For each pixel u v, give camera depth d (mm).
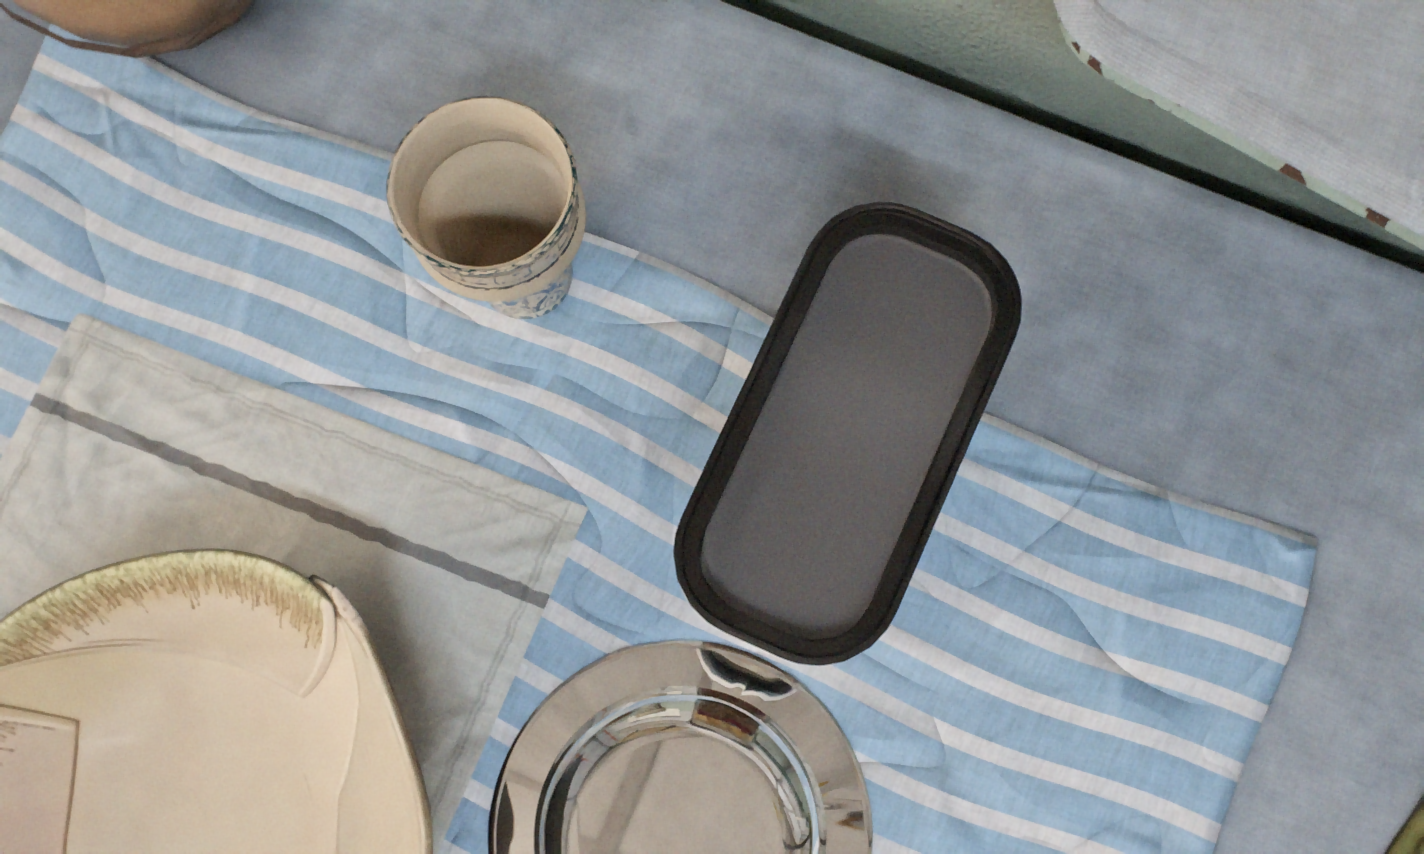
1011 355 595
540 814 542
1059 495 581
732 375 591
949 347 473
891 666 568
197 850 546
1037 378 593
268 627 530
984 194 609
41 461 582
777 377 470
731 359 592
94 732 547
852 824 554
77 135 611
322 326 595
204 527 577
